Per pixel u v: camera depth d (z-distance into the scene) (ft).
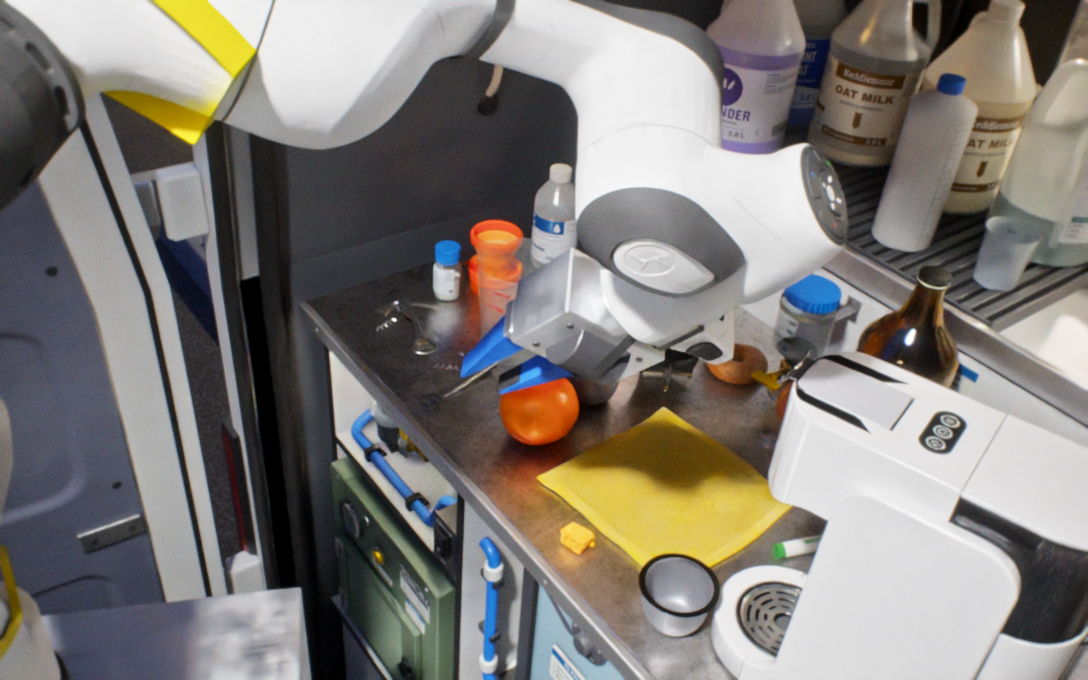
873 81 4.937
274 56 1.588
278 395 5.173
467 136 5.049
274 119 1.677
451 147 5.029
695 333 2.384
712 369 4.613
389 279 5.075
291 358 5.180
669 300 2.301
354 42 1.633
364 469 5.219
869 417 2.717
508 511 3.848
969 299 4.266
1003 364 4.086
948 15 5.119
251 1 1.548
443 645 5.000
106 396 4.738
